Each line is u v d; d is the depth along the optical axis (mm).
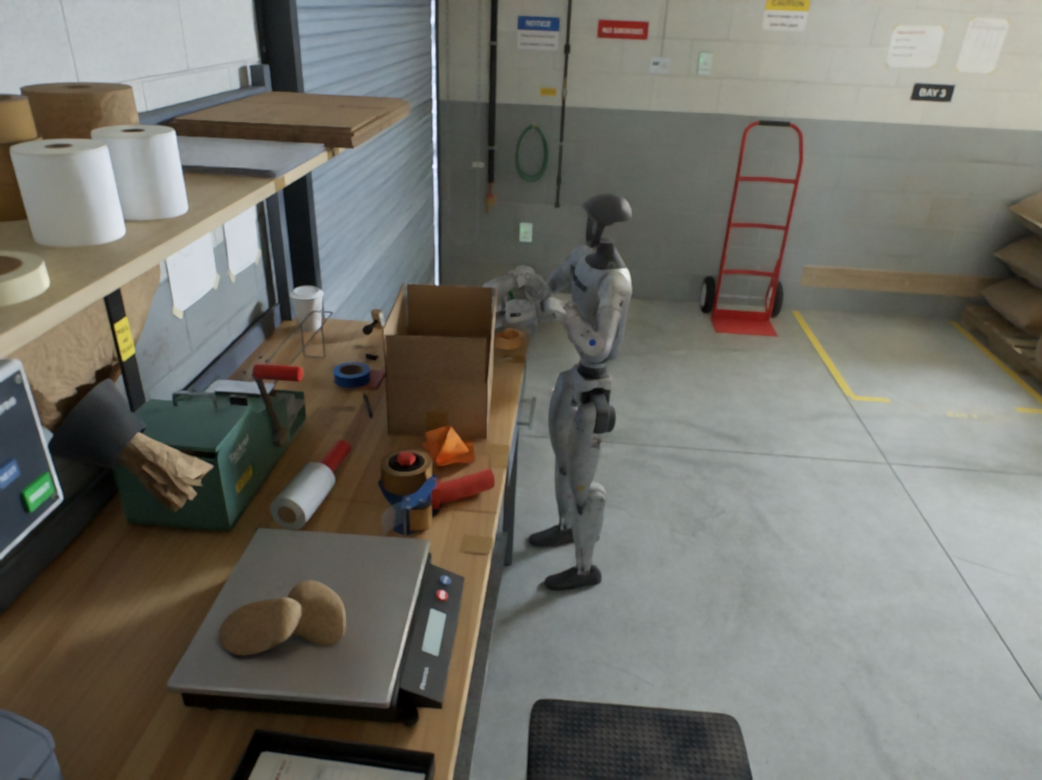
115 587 1249
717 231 4873
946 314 5000
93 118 1068
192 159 1272
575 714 2110
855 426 3660
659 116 4574
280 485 1523
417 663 1078
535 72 4519
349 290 2852
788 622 2472
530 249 5039
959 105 4402
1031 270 4356
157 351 1635
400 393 1662
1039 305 4343
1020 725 2146
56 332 963
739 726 2105
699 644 2372
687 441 3474
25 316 695
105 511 1427
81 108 1055
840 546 2834
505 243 5035
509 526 2574
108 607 1209
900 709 2180
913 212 4710
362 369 1936
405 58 3468
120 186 963
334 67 2493
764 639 2401
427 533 1405
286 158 1311
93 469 1439
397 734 1022
